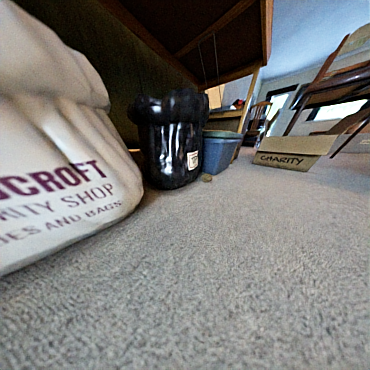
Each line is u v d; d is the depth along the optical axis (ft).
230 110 2.900
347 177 2.377
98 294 0.547
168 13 1.534
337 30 8.555
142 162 1.395
